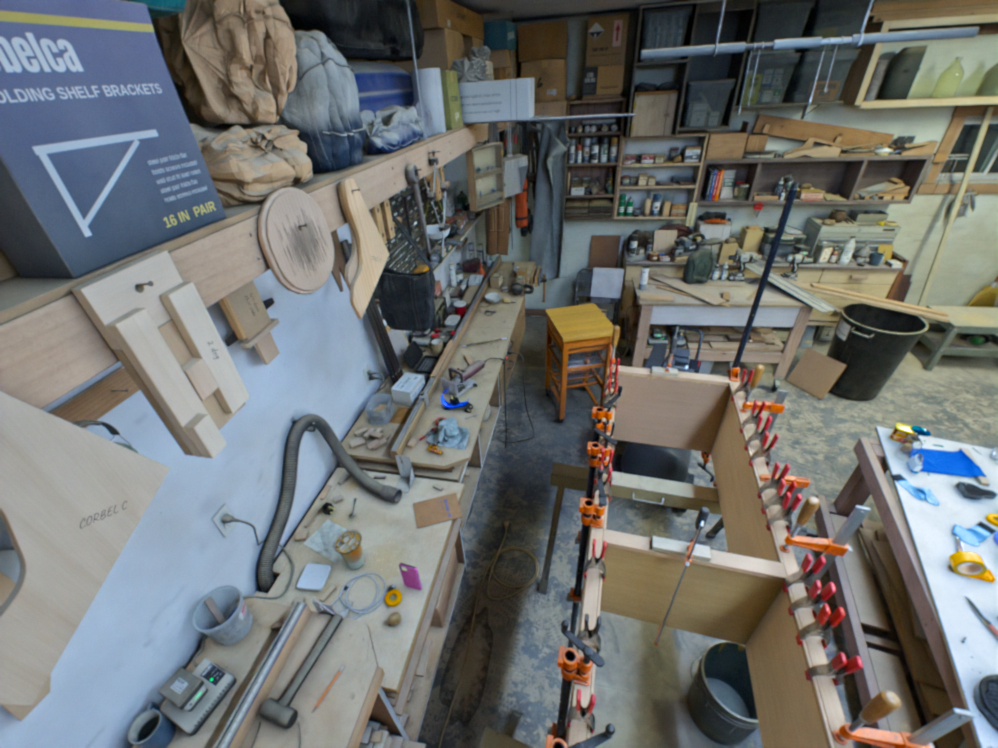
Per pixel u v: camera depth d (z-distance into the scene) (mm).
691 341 3830
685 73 3352
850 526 1195
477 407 2470
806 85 3332
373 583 1727
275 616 1550
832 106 3562
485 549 2708
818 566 1143
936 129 3498
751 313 1877
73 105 532
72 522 540
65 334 535
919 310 3401
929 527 1816
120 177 593
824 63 3419
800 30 3339
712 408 2143
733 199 3971
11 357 484
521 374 4274
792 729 1141
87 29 539
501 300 3637
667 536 2697
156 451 1309
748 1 3033
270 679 1348
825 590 1094
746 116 3729
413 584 1676
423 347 3073
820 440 3279
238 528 1665
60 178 525
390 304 1754
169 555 1378
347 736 1245
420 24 1907
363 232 1173
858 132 3557
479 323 3320
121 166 593
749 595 1365
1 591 924
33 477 498
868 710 846
